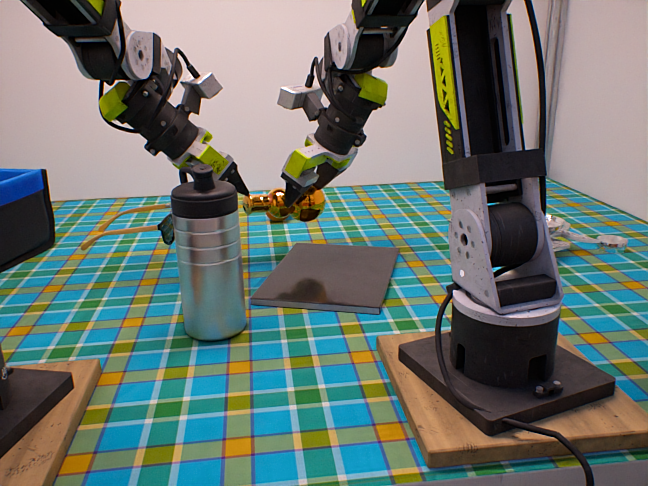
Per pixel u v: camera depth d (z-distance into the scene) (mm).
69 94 1260
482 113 568
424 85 1344
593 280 832
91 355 666
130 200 1318
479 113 567
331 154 836
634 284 816
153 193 1348
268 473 478
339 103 803
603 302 764
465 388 527
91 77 720
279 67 1294
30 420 511
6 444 483
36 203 978
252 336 698
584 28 1239
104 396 588
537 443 482
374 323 722
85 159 1307
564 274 855
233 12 1247
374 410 554
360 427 531
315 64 838
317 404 565
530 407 498
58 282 873
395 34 744
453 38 526
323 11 1268
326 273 853
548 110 1374
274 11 1256
